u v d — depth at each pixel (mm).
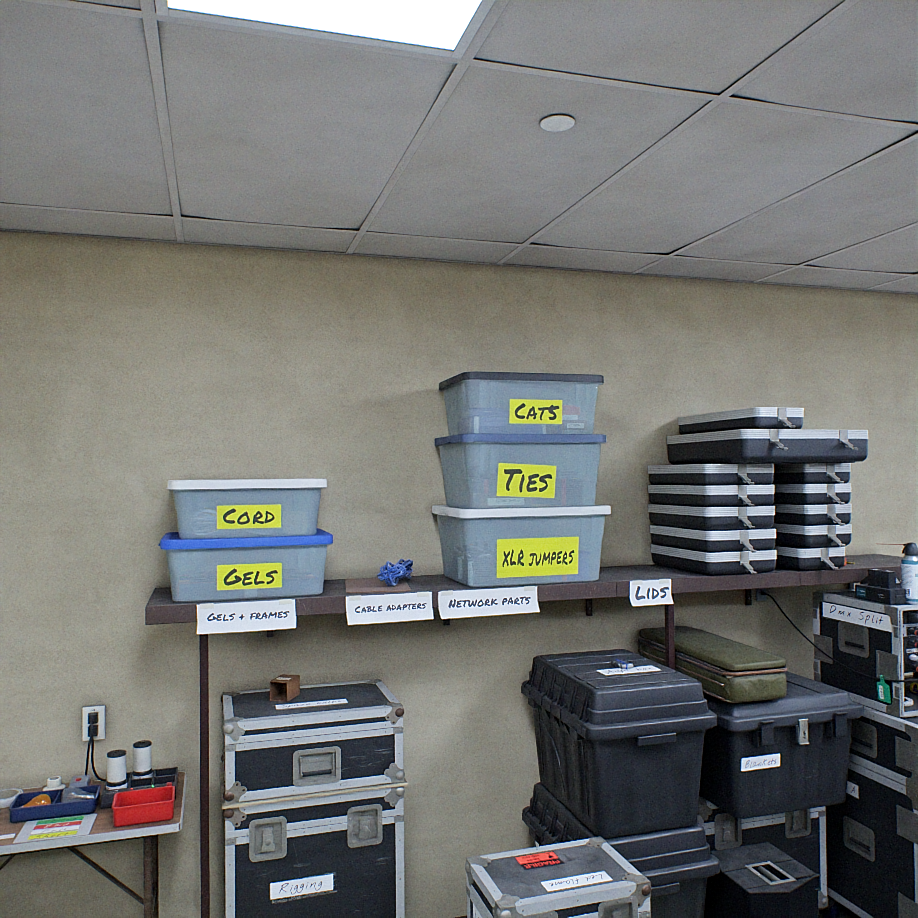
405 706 3155
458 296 3250
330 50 1621
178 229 2780
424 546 3189
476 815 3231
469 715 3230
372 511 3132
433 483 3205
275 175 2278
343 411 3106
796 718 2873
